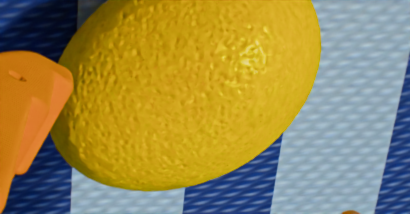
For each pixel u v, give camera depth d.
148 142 0.134
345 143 0.172
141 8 0.134
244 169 0.172
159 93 0.132
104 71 0.133
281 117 0.138
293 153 0.172
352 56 0.164
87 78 0.135
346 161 0.174
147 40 0.132
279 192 0.176
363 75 0.166
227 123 0.133
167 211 0.175
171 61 0.131
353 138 0.172
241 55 0.131
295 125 0.169
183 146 0.134
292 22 0.135
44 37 0.154
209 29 0.131
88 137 0.135
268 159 0.172
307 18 0.138
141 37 0.133
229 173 0.172
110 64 0.133
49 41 0.155
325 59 0.163
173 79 0.131
